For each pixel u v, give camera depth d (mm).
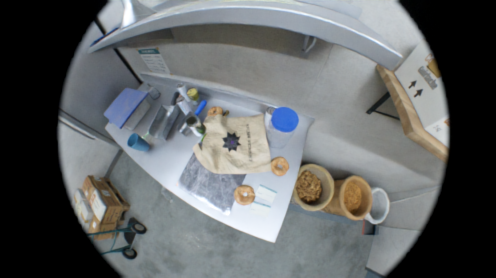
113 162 1287
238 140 601
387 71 204
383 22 147
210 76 601
